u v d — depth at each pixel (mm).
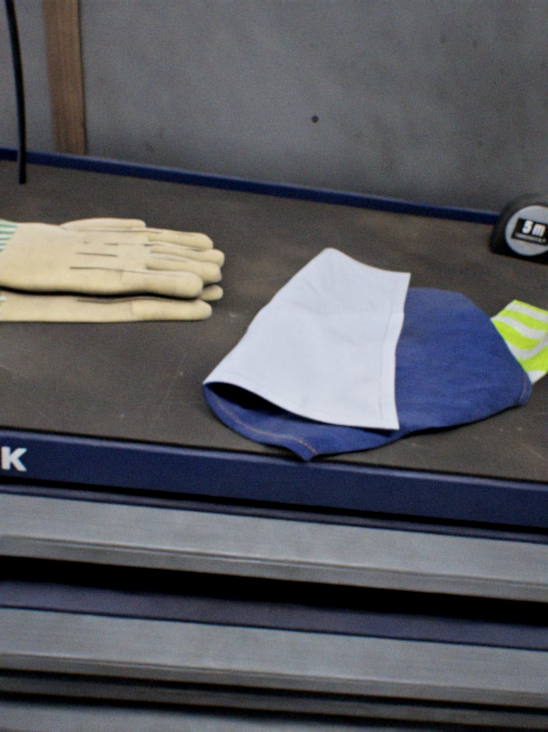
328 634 408
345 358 419
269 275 534
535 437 393
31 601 396
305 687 393
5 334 408
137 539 349
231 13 632
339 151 716
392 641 410
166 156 721
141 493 374
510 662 409
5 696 505
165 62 660
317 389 388
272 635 402
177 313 448
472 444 378
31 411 349
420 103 683
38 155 680
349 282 532
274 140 709
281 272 542
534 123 695
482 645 416
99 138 709
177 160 724
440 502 366
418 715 467
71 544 347
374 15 632
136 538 350
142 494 373
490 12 630
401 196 748
